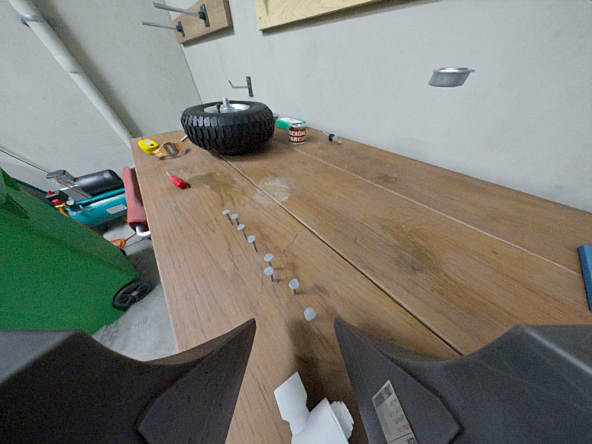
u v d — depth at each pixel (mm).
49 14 818
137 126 1251
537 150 260
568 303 155
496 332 139
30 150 1002
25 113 924
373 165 370
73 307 683
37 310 598
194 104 1404
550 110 235
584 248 193
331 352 131
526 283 170
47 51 867
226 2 605
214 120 319
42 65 879
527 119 253
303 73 516
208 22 723
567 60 210
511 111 261
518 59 235
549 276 175
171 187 312
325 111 523
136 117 1220
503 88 256
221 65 875
